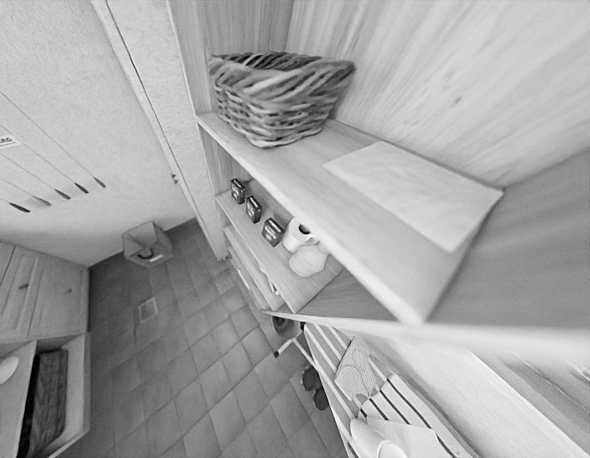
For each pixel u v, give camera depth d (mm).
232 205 654
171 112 398
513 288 96
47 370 902
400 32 239
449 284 136
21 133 683
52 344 995
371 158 266
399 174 237
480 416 399
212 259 1613
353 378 483
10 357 791
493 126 206
